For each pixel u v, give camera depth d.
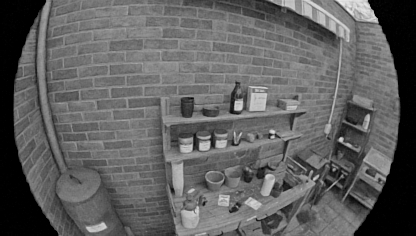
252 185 1.317
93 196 0.726
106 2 0.744
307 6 1.015
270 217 1.585
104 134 0.992
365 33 1.532
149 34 0.912
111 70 0.895
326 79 1.621
